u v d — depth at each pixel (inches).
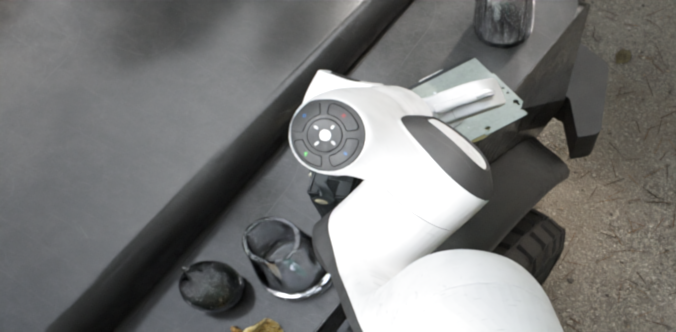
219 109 44.54
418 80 48.17
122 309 43.17
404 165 29.48
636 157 92.06
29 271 41.08
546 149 62.57
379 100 30.35
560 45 50.97
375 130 28.81
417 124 30.26
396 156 29.34
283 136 46.49
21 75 44.07
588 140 65.85
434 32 49.04
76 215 42.14
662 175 91.56
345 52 47.02
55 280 41.04
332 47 46.48
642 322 87.05
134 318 44.05
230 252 45.14
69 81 44.38
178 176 43.20
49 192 42.41
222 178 44.05
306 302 44.49
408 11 49.38
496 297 21.70
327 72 34.74
